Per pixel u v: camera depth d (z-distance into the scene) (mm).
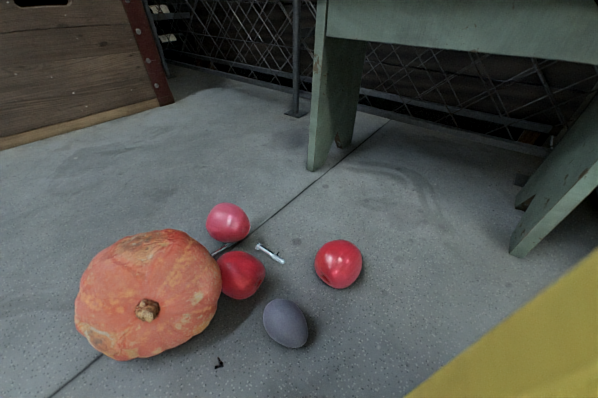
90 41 880
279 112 1106
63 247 520
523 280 470
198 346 377
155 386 339
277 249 522
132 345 312
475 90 869
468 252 519
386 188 687
